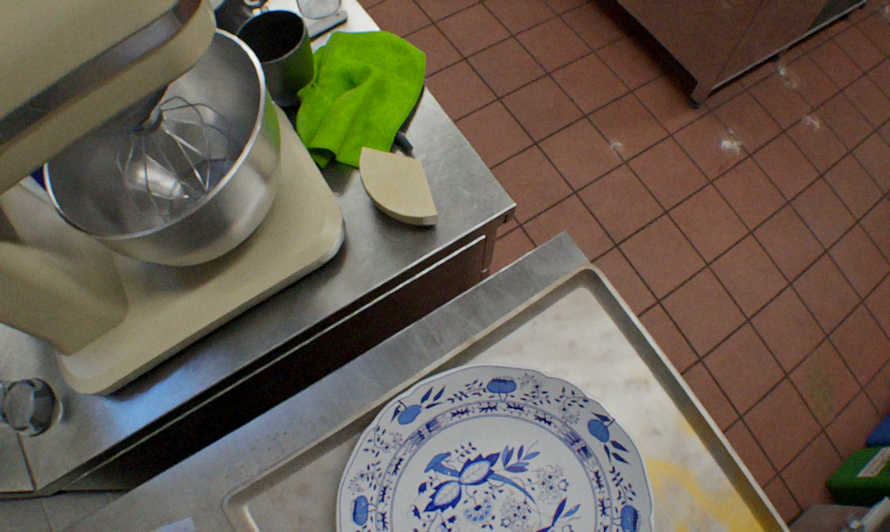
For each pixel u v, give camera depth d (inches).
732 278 60.04
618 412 18.71
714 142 66.42
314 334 23.60
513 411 18.20
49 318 17.70
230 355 21.97
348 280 23.07
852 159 65.82
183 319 20.57
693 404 18.12
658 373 19.04
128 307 20.73
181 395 21.36
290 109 26.16
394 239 23.70
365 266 23.28
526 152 65.86
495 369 17.38
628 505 16.39
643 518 15.72
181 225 15.58
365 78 25.60
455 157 25.07
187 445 26.34
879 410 53.98
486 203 24.24
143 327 20.45
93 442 20.56
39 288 16.16
